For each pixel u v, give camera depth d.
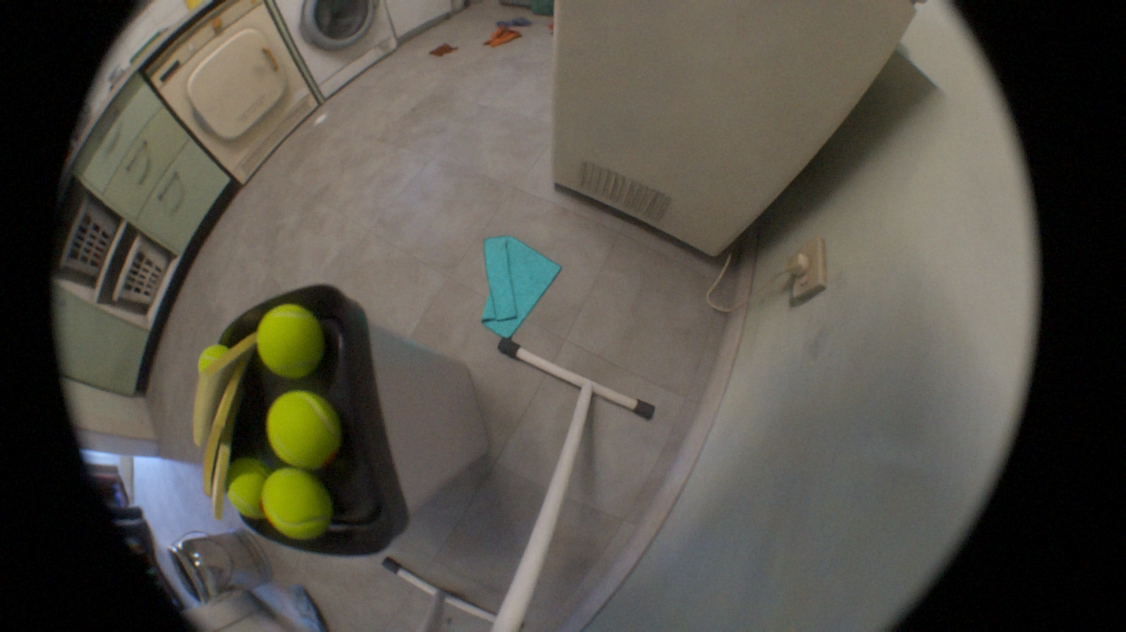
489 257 0.747
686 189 0.577
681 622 0.188
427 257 0.749
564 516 0.512
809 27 0.175
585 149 0.631
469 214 0.801
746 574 0.181
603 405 0.614
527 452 0.572
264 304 0.208
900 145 0.187
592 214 0.804
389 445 0.203
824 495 0.168
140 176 0.311
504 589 0.425
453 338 0.669
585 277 0.731
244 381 0.229
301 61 0.829
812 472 0.208
